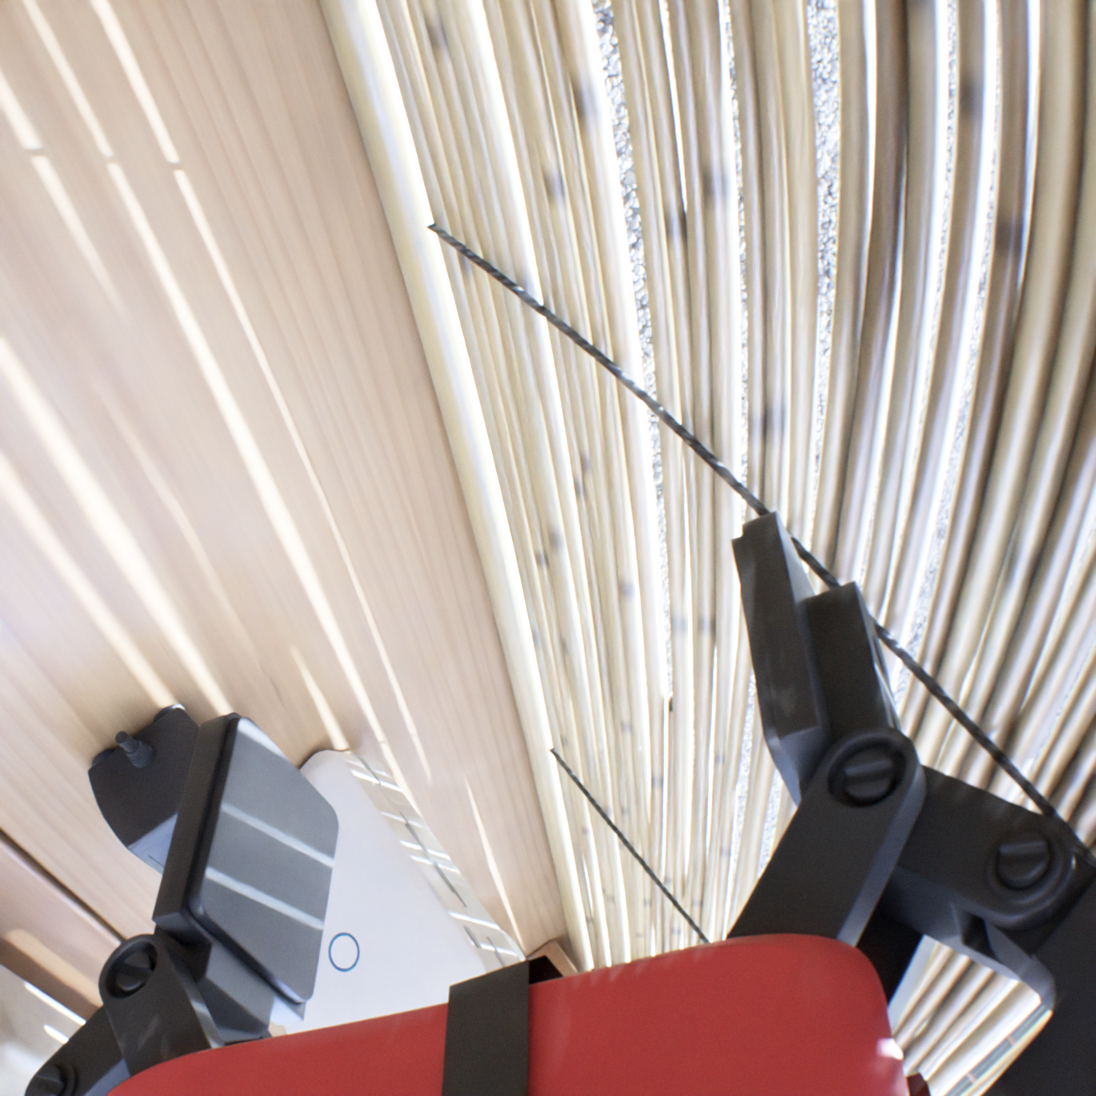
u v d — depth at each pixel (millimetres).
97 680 359
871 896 117
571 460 289
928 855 117
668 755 353
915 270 136
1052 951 101
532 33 188
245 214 277
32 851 400
